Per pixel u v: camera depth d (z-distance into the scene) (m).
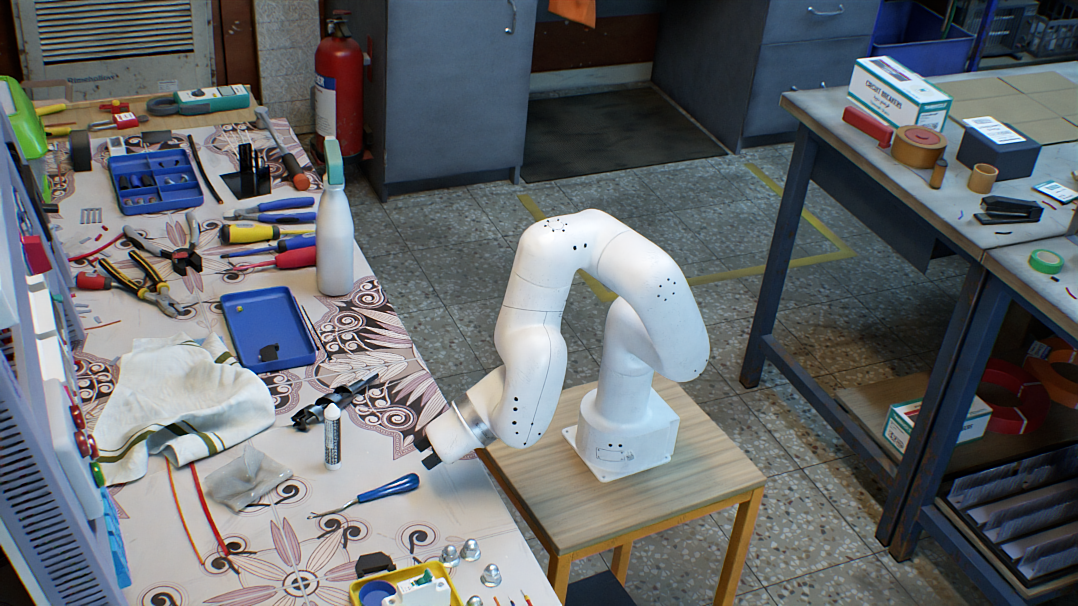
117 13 3.470
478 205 3.822
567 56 4.533
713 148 4.291
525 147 4.166
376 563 1.532
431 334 3.237
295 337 1.914
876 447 2.732
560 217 1.527
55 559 1.170
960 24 4.742
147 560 1.514
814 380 2.920
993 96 2.820
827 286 3.613
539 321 1.526
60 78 3.512
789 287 3.589
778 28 4.000
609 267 1.514
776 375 3.223
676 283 1.510
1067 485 2.635
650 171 4.116
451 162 3.775
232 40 3.963
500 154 3.834
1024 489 2.627
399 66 3.509
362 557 1.538
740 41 4.119
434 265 3.515
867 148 2.539
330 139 1.945
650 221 3.836
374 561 1.534
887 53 4.412
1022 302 2.208
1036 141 2.633
